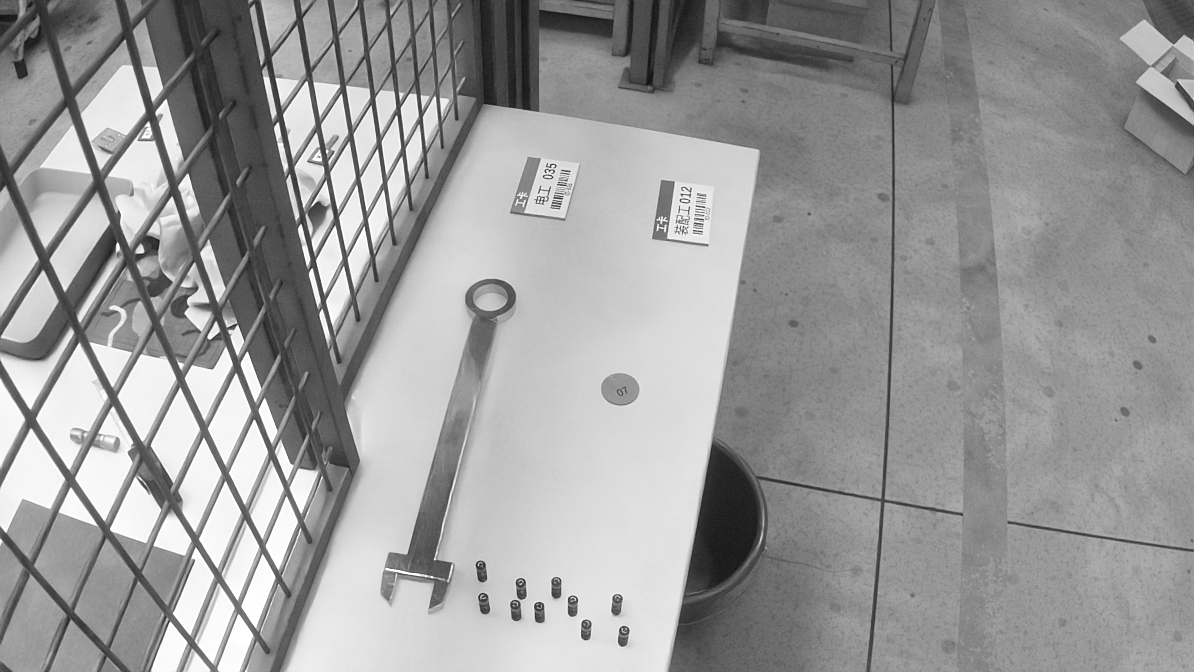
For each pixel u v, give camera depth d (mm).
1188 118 2461
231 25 486
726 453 1718
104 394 873
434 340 939
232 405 882
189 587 766
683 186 1078
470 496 837
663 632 767
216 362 910
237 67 508
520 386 910
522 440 874
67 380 889
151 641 532
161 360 910
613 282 992
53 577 755
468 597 779
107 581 759
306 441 744
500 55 1138
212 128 512
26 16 328
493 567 796
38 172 1027
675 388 915
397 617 764
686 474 859
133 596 753
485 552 805
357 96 1167
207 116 548
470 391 894
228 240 625
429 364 921
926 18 2526
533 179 1076
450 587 781
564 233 1032
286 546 797
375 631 756
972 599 1808
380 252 970
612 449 872
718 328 961
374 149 874
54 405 870
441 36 988
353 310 922
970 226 2453
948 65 2909
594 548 811
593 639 761
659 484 851
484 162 1097
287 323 681
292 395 764
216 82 549
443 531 807
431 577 779
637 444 876
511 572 794
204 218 613
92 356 430
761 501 1656
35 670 698
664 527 826
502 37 1129
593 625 769
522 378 915
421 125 982
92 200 1039
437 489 830
